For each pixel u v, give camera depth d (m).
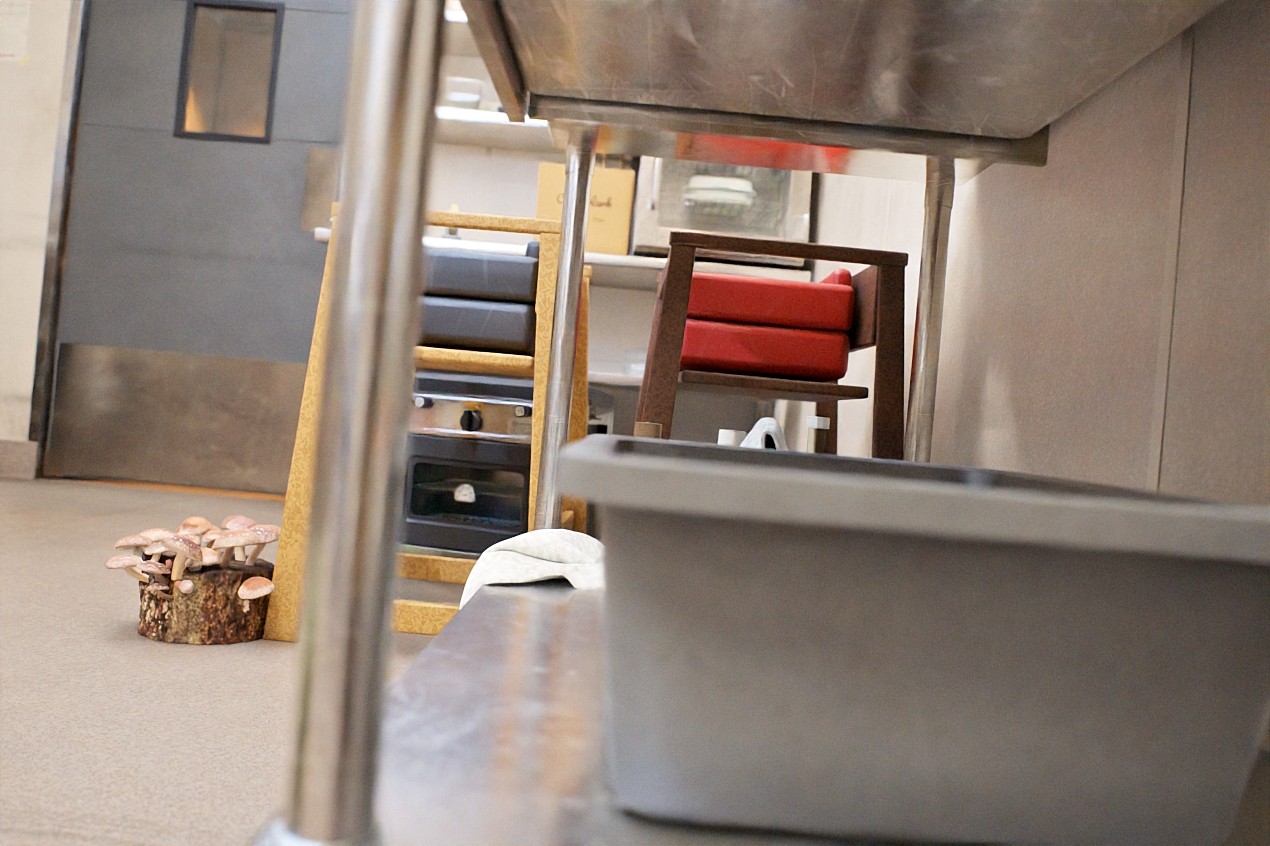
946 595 0.472
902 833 0.488
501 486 2.620
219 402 3.662
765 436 1.166
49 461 3.658
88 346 3.663
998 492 0.450
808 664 0.477
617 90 0.967
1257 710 0.480
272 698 1.349
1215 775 0.481
